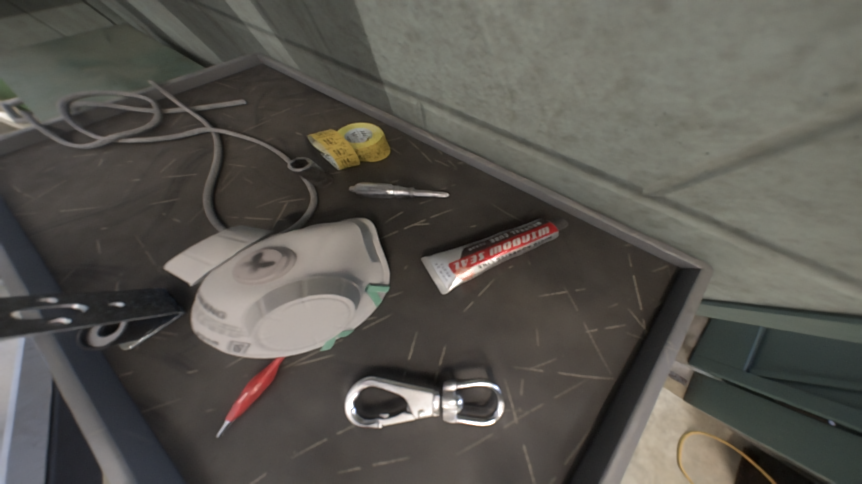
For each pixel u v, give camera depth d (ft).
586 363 0.354
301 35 0.533
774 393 2.099
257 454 0.299
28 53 1.312
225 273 0.258
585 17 0.216
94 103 0.585
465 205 0.500
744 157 0.241
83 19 1.790
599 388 0.338
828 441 1.769
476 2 0.259
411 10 0.314
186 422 0.314
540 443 0.307
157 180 0.527
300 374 0.343
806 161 0.215
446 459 0.299
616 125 0.290
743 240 0.330
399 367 0.349
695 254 0.413
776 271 0.344
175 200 0.499
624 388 0.337
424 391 0.313
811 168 0.218
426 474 0.291
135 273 0.418
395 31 0.362
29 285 0.382
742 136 0.226
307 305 0.245
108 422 0.295
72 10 1.733
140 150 0.574
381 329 0.375
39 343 0.334
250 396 0.305
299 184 0.525
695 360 2.800
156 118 0.608
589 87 0.269
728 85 0.201
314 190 0.502
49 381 0.507
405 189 0.471
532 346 0.365
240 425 0.313
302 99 0.688
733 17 0.169
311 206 0.477
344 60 0.521
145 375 0.341
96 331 0.336
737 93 0.202
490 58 0.309
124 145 0.583
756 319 0.457
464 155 0.541
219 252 0.266
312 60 0.611
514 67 0.301
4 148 0.560
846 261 0.273
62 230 0.460
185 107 0.623
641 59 0.220
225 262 0.267
